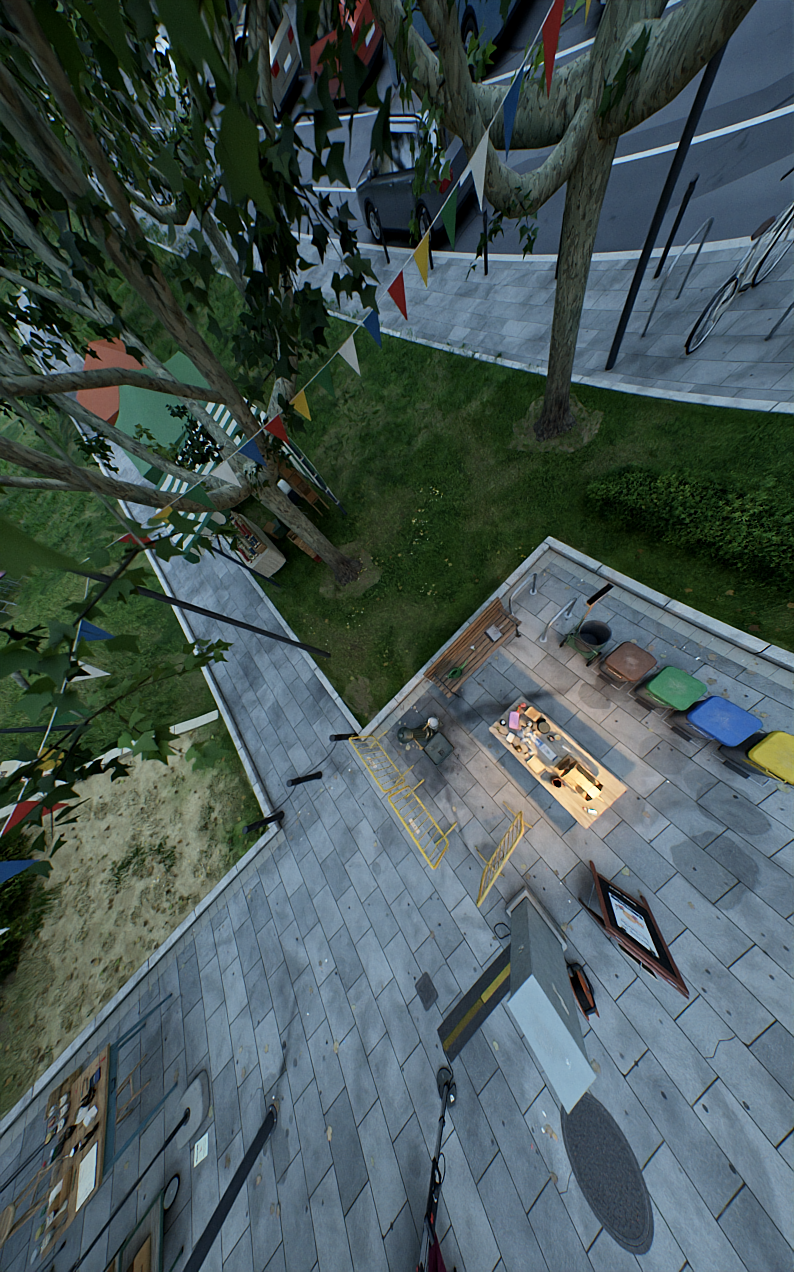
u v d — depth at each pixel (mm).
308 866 5212
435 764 4851
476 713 4897
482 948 4039
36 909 6642
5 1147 5805
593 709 4311
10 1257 5304
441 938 4227
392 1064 4108
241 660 7376
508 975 3867
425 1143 3851
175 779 6461
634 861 3737
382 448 7593
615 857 3803
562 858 3976
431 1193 3198
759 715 3730
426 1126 3874
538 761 3727
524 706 3875
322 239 2169
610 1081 3448
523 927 3452
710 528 3907
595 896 3777
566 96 3280
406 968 4291
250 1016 4905
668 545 4454
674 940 3494
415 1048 4057
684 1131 3263
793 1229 3052
